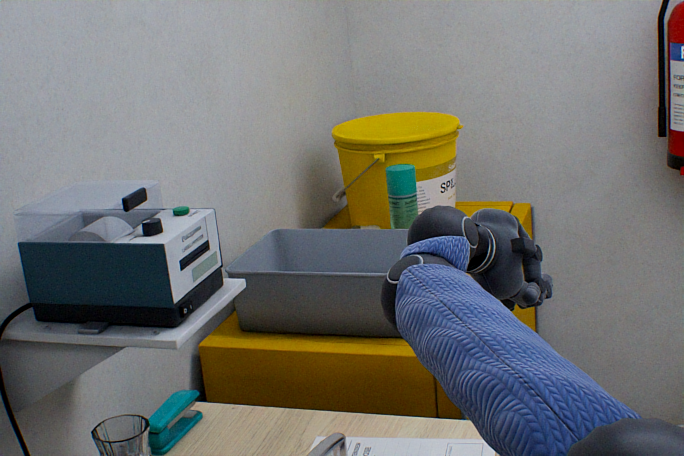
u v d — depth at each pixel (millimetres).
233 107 1874
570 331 2600
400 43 2493
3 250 1227
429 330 870
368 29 2508
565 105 2413
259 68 1989
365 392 1620
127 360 1514
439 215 1049
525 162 2492
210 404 1605
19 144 1255
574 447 614
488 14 2400
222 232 1833
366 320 1643
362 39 2521
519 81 2430
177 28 1657
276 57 2074
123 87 1496
